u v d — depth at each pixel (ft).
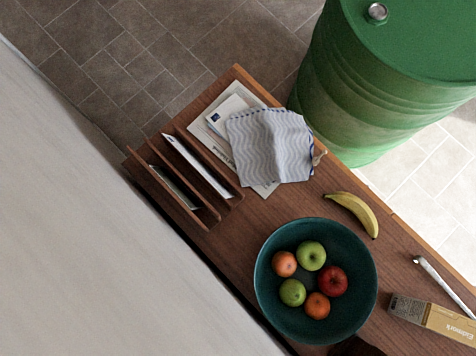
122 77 5.987
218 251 2.834
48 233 0.624
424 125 3.791
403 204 5.570
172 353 0.665
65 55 6.064
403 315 2.494
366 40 2.928
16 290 0.411
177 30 6.171
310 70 4.144
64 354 0.391
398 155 5.731
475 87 2.851
